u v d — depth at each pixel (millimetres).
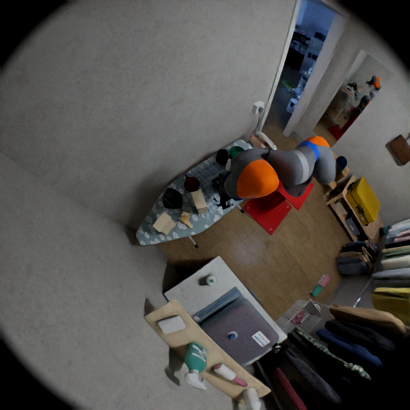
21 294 153
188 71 536
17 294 142
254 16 365
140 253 1179
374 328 445
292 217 1927
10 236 197
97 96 394
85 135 481
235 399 390
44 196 425
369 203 1269
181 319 560
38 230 321
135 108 550
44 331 148
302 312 1483
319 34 1886
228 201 708
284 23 429
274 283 1685
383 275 623
